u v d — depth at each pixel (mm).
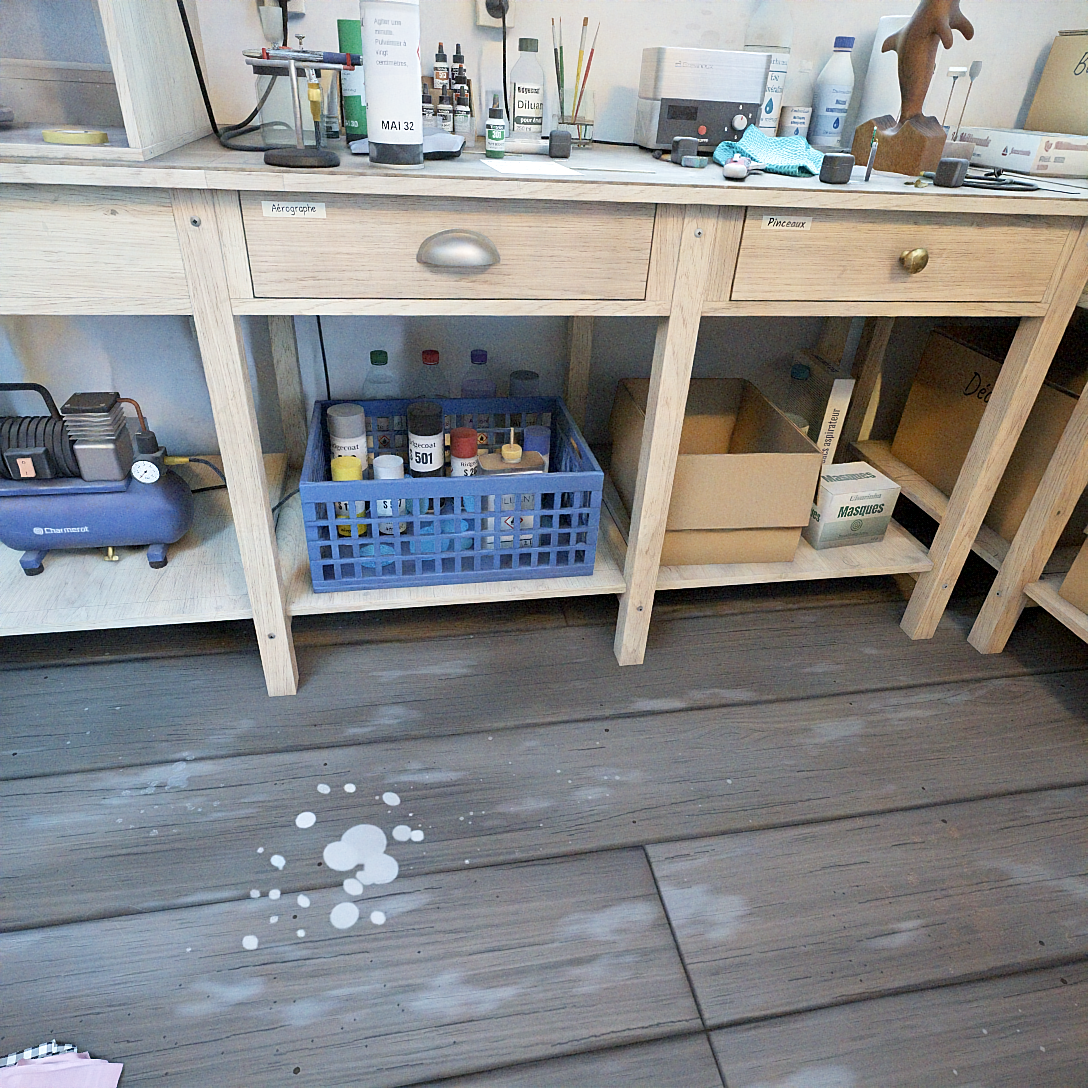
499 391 1675
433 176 838
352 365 1583
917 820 1092
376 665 1314
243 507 1043
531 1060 804
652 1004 855
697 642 1415
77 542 1199
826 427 1535
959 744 1227
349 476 1237
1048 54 1505
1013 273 1069
